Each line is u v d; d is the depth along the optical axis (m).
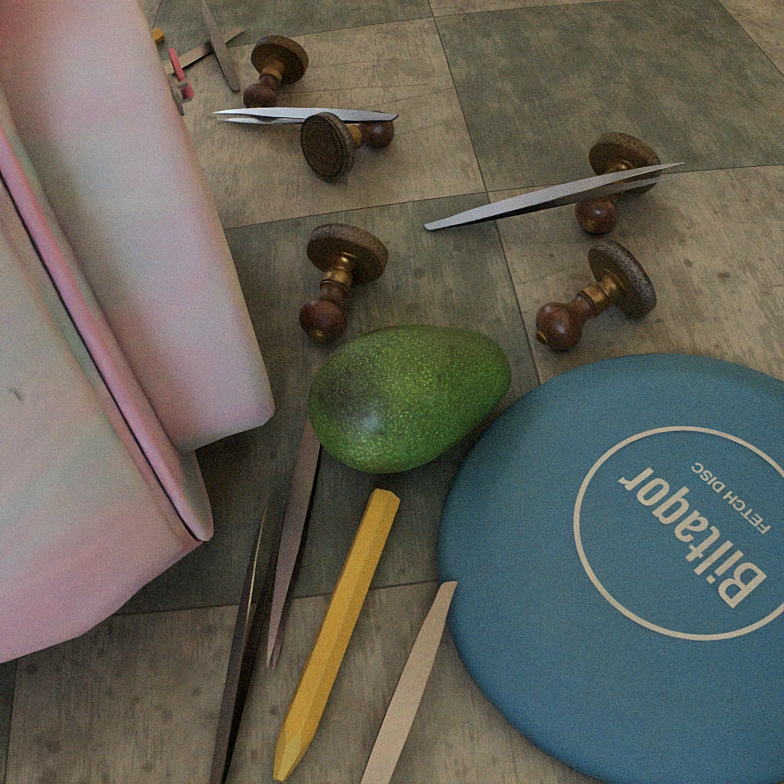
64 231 0.216
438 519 0.333
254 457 0.361
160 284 0.243
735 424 0.318
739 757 0.244
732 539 0.287
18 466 0.205
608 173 0.423
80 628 0.253
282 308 0.416
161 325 0.255
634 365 0.347
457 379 0.317
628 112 0.496
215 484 0.355
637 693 0.258
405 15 0.605
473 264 0.422
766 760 0.243
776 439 0.311
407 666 0.278
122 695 0.298
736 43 0.545
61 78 0.190
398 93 0.532
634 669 0.263
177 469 0.287
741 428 0.316
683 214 0.432
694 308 0.389
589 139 0.481
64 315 0.207
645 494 0.303
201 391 0.283
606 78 0.523
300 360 0.393
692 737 0.248
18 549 0.217
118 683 0.301
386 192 0.466
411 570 0.320
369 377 0.306
